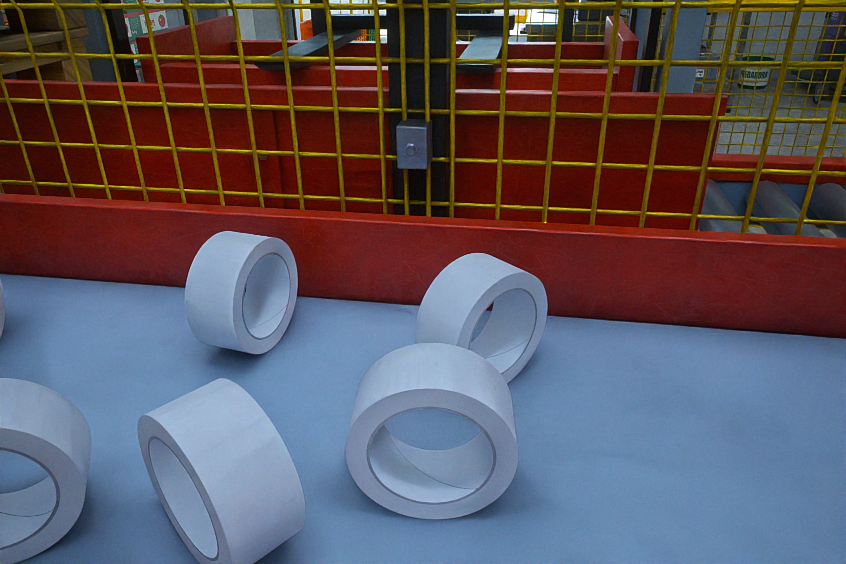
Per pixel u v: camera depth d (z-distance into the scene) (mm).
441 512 421
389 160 761
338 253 666
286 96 732
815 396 529
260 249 562
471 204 700
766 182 1537
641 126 692
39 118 820
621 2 574
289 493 360
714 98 652
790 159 1556
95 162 836
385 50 2264
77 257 731
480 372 403
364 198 721
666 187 717
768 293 602
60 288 720
